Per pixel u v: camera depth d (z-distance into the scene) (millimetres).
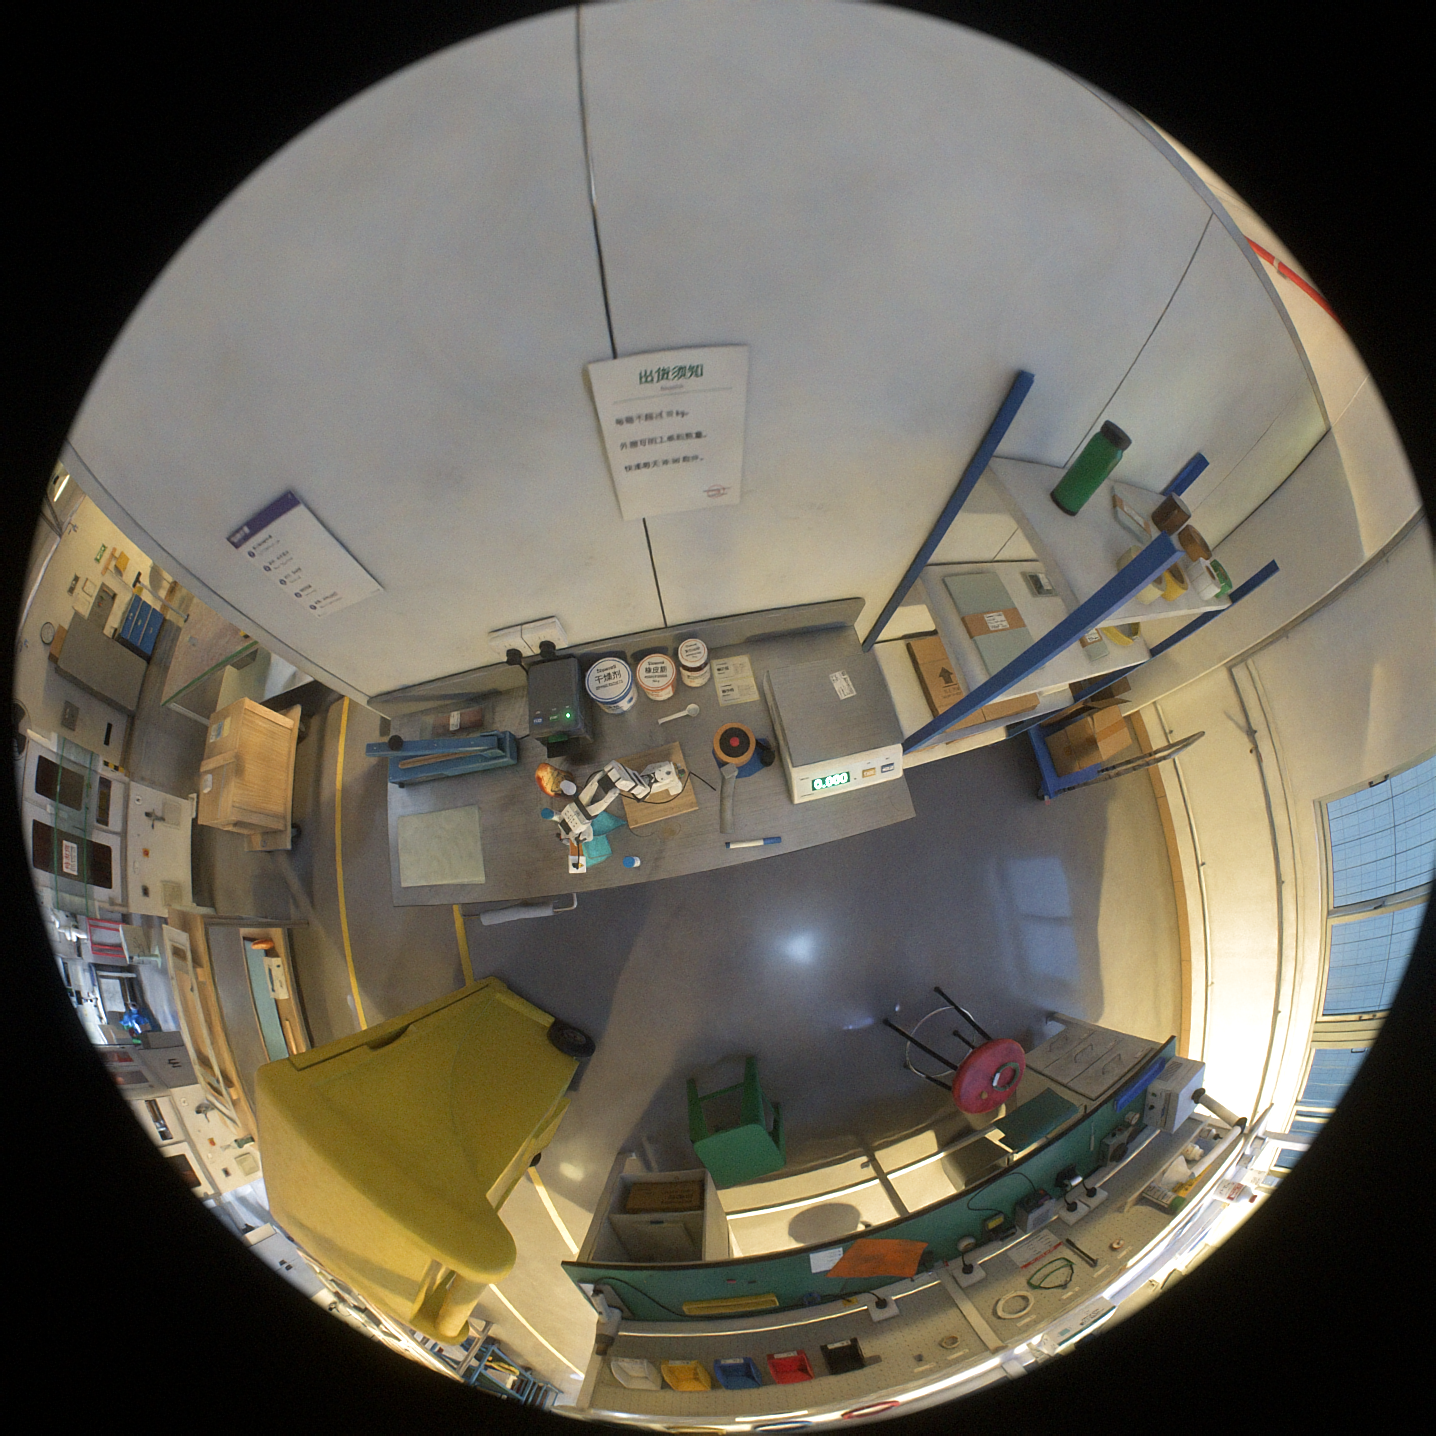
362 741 1798
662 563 808
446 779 986
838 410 532
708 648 1141
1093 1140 559
